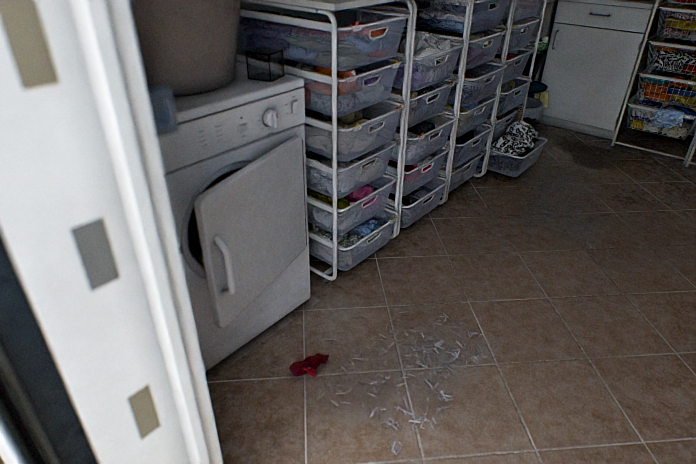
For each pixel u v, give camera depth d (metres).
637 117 3.137
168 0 1.119
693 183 2.830
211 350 1.557
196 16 1.172
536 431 1.429
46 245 0.616
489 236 2.317
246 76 1.455
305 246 1.689
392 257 2.160
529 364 1.646
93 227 0.655
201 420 0.924
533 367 1.635
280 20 1.610
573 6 3.160
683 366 1.649
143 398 0.830
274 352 1.675
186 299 0.789
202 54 1.237
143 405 0.835
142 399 0.829
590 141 3.359
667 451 1.380
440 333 1.764
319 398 1.512
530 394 1.541
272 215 1.441
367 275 2.048
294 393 1.531
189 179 1.265
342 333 1.757
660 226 2.418
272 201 1.422
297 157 1.491
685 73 2.906
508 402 1.514
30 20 0.520
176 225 1.284
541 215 2.492
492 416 1.470
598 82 3.244
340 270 2.074
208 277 1.259
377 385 1.562
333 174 1.719
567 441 1.402
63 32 0.548
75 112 0.588
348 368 1.620
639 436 1.420
